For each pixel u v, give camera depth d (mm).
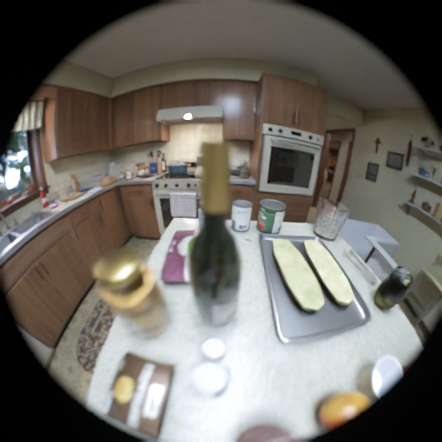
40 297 421
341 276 317
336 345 184
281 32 479
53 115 500
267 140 1276
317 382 128
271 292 310
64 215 764
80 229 952
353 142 1853
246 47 779
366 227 1263
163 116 1276
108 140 1411
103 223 1258
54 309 519
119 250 187
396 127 879
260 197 1600
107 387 92
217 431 69
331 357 164
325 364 155
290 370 161
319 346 193
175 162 1891
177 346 204
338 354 165
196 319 261
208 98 1299
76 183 1134
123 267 159
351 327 198
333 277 317
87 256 1031
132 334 205
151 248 1822
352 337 188
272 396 122
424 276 621
